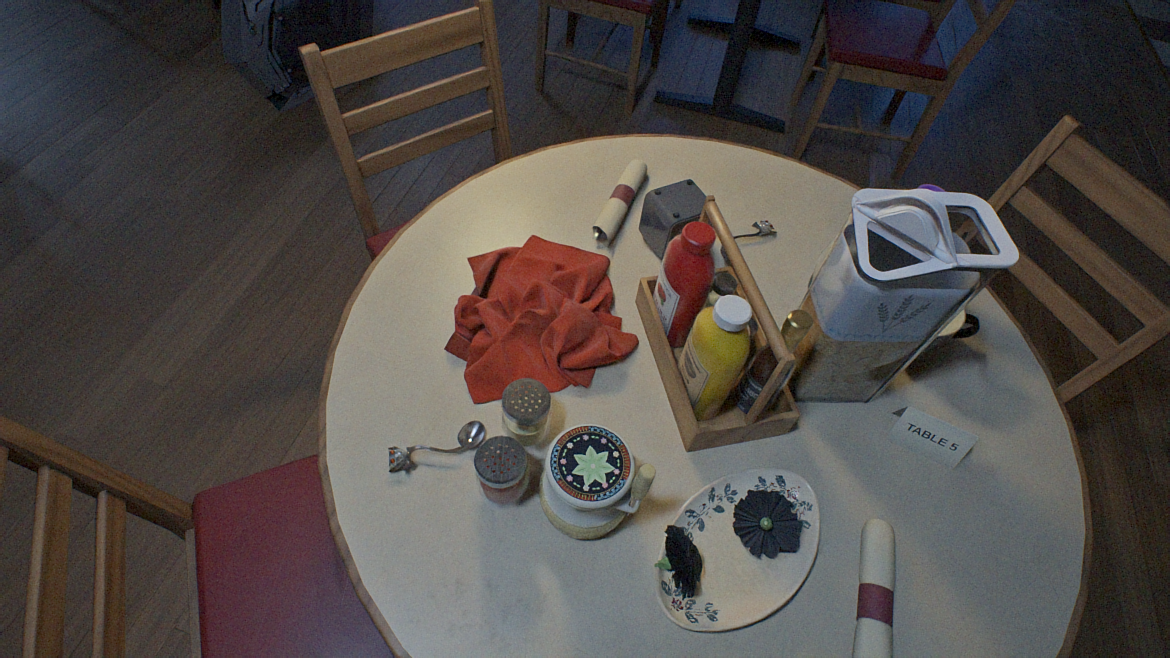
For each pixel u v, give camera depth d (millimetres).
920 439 768
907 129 2518
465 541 681
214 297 1793
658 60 2654
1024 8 3294
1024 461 781
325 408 767
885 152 2413
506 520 698
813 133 2457
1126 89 2852
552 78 2573
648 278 855
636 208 1019
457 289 893
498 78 1332
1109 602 1419
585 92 2526
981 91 2739
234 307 1776
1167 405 1769
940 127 2544
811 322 643
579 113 2436
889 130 2505
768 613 631
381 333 840
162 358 1660
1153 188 2399
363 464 727
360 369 804
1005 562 701
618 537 694
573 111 2442
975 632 653
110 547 789
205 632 872
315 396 1621
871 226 615
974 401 832
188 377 1630
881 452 777
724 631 641
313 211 2026
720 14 3001
